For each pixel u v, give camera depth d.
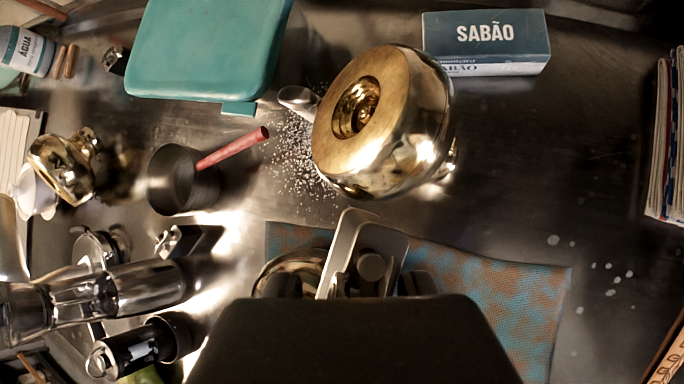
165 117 0.401
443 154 0.201
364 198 0.217
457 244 0.285
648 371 0.216
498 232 0.275
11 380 1.613
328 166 0.224
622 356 0.228
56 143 0.344
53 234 0.484
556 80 0.267
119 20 0.461
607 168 0.249
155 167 0.350
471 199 0.284
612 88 0.251
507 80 0.281
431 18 0.261
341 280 0.089
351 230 0.105
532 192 0.269
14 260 0.275
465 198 0.286
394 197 0.215
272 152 0.346
